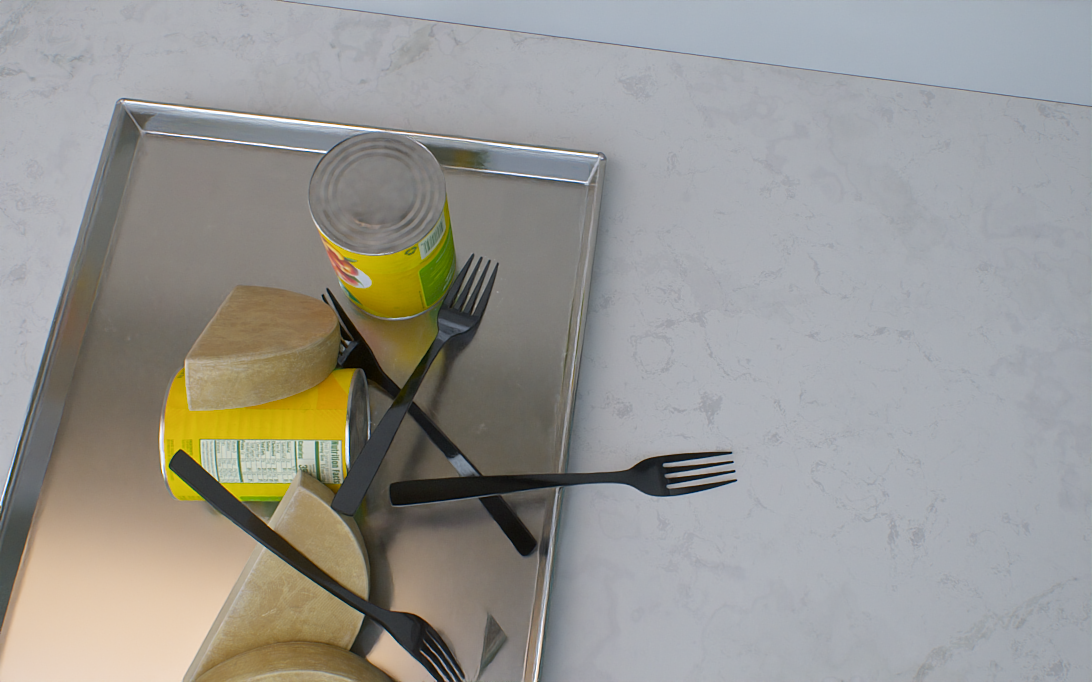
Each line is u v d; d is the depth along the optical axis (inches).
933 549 26.45
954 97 30.44
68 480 26.97
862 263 28.84
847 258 28.89
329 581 23.84
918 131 30.10
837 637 25.80
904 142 29.99
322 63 30.79
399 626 24.16
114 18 31.27
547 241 29.01
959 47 28.85
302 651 23.60
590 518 26.70
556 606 26.03
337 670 23.43
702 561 26.36
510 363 27.93
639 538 26.54
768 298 28.53
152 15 31.30
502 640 25.75
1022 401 27.64
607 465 27.12
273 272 28.73
